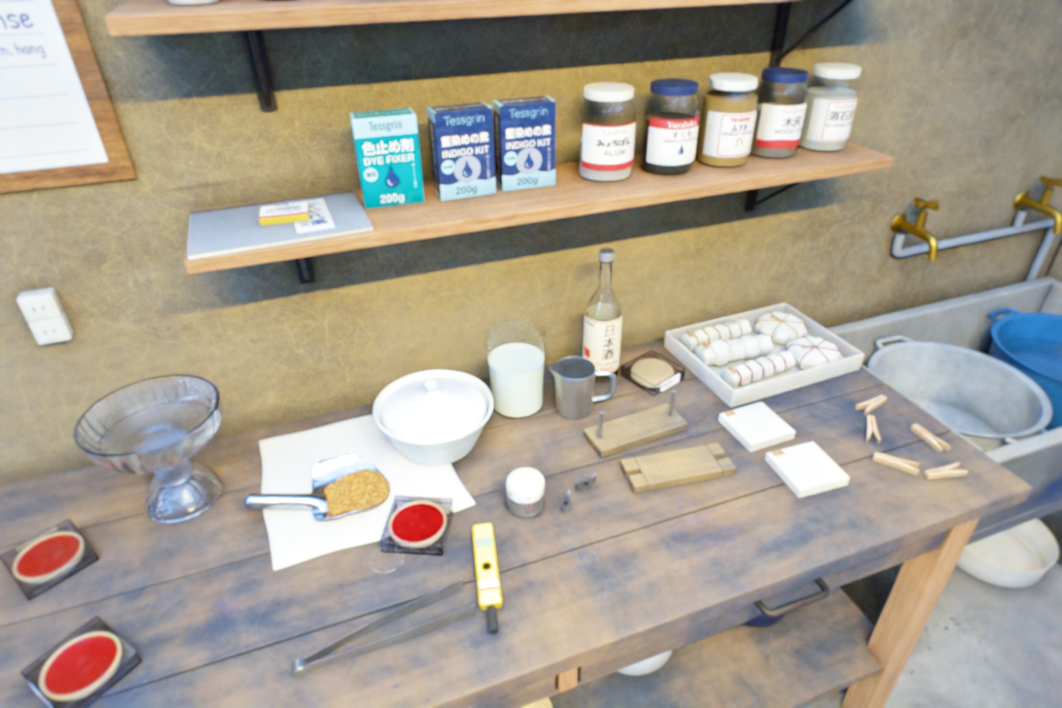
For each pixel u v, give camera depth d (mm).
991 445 1474
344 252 1195
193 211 1056
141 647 898
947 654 1736
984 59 1502
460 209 1054
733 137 1185
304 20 809
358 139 999
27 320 1040
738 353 1430
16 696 842
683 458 1183
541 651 890
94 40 914
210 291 1145
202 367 1209
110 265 1067
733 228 1490
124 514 1101
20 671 871
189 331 1167
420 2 845
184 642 904
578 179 1173
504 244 1303
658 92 1123
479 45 1098
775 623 1540
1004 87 1568
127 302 1105
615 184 1149
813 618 1553
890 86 1446
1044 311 1987
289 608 948
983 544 2037
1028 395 1610
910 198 1644
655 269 1470
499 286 1348
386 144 1016
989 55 1501
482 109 1036
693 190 1141
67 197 998
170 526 1079
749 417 1279
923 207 1590
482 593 945
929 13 1385
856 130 1474
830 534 1055
